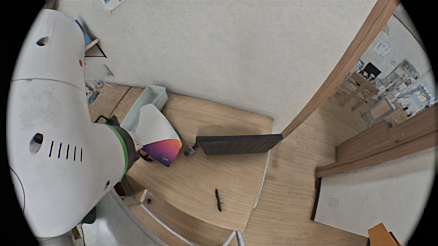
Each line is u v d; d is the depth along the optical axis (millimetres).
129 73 503
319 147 1318
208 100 535
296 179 1152
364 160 484
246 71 327
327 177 960
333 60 169
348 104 1744
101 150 74
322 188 968
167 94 560
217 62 329
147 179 366
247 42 239
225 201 341
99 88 694
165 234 862
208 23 214
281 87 328
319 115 1573
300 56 212
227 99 484
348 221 419
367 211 304
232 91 430
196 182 371
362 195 412
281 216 963
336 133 1408
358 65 1029
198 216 314
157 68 421
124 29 235
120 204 287
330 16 96
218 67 347
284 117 449
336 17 90
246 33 217
